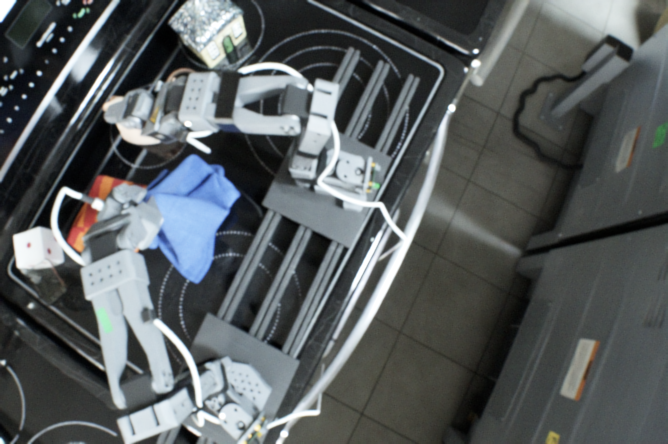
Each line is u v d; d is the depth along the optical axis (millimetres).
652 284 751
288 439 1433
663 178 863
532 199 1588
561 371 917
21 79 509
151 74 682
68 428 582
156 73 682
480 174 1604
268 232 614
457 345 1492
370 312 702
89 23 567
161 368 339
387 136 645
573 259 1110
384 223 638
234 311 609
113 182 628
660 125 963
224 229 637
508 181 1600
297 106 372
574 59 1698
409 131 666
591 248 1042
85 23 561
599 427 710
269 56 688
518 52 1699
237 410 495
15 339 604
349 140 633
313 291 600
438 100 674
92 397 591
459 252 1551
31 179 633
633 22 1740
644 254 816
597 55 1299
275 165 655
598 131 1322
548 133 1636
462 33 698
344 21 700
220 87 395
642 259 815
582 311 949
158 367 337
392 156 659
